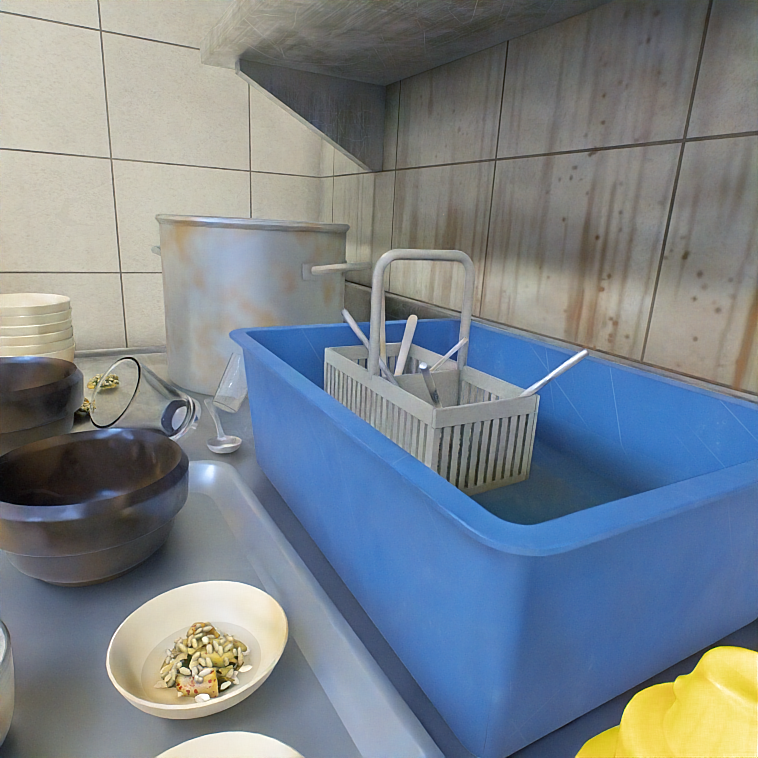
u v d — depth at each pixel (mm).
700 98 459
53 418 573
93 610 374
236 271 762
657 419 469
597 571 261
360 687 310
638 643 312
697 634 351
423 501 280
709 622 353
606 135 541
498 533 222
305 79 826
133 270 1034
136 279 1041
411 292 883
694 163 468
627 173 525
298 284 796
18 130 895
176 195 1034
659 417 467
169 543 453
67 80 908
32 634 350
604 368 515
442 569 275
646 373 490
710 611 348
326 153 1119
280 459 513
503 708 266
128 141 974
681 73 471
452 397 568
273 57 761
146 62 954
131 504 370
